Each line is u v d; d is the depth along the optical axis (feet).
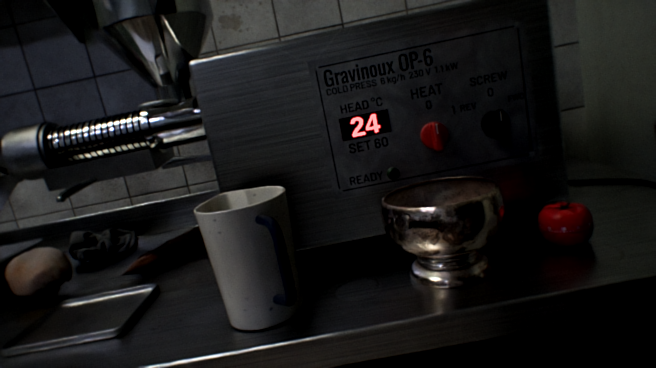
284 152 2.149
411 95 2.091
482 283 1.755
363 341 1.614
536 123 2.111
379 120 2.112
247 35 3.479
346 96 2.095
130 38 2.280
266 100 2.104
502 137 2.037
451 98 2.092
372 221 2.209
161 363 1.655
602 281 1.589
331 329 1.646
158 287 2.388
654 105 2.800
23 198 3.743
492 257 1.967
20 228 3.736
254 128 2.129
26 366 1.850
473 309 1.591
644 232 1.901
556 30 3.449
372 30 2.040
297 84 2.088
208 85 2.093
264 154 2.152
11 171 2.560
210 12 2.468
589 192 2.542
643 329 3.359
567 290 1.580
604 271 1.654
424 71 2.070
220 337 1.758
